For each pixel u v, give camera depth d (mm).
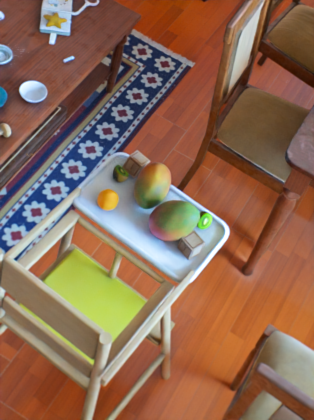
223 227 2273
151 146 3381
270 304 3002
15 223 2988
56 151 3249
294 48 3272
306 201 3365
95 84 3343
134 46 3743
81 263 2289
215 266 3060
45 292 1850
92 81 3351
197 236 2184
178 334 2842
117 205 2255
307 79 3269
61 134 3312
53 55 2964
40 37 3011
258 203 3304
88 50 3020
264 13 2852
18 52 2936
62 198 3100
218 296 2977
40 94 2817
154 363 2479
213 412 2683
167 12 3966
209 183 3318
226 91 2824
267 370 1765
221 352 2832
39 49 2969
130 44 3746
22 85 2795
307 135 2544
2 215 2999
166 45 3808
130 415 2617
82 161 3240
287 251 3177
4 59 2886
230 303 2969
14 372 2628
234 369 2800
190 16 3983
